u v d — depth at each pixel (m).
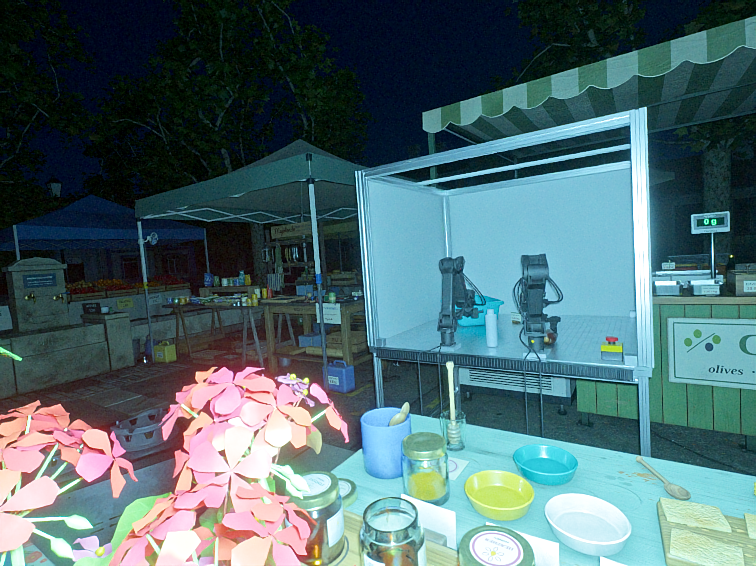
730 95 3.183
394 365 4.388
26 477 1.854
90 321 5.256
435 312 2.645
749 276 2.111
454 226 2.786
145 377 4.662
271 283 7.290
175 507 0.116
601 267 2.315
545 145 4.452
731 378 2.167
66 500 1.659
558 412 2.838
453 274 1.831
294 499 0.455
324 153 5.429
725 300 2.143
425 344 1.928
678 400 2.316
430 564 0.452
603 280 2.315
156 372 4.837
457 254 2.792
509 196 2.563
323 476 0.499
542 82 2.517
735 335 2.142
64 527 1.655
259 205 6.553
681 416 2.315
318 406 3.316
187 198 4.442
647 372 1.355
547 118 3.289
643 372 1.362
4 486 0.126
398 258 2.257
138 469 1.819
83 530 1.694
